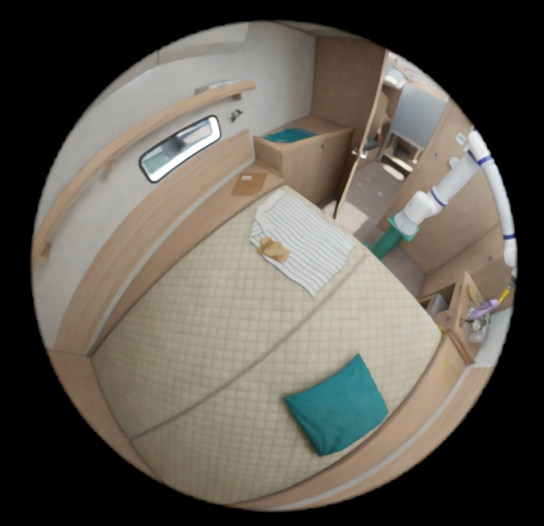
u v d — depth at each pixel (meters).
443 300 0.959
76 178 0.234
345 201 1.975
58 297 0.339
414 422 0.407
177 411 0.507
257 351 0.645
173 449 0.393
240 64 0.497
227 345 0.654
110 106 0.223
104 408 0.399
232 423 0.500
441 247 1.151
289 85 0.886
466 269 0.758
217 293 0.757
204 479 0.316
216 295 0.754
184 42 0.172
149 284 0.776
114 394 0.485
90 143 0.255
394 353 0.594
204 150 0.797
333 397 0.466
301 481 0.334
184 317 0.709
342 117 1.180
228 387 0.579
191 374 0.593
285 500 0.260
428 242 1.276
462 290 0.650
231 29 0.202
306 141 0.991
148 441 0.388
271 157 1.065
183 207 0.917
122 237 0.631
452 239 0.992
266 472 0.370
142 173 0.566
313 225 0.902
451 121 0.413
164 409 0.501
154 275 0.781
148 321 0.695
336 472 0.346
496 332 0.363
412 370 0.541
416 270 1.525
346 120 1.176
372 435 0.428
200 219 0.976
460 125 0.367
